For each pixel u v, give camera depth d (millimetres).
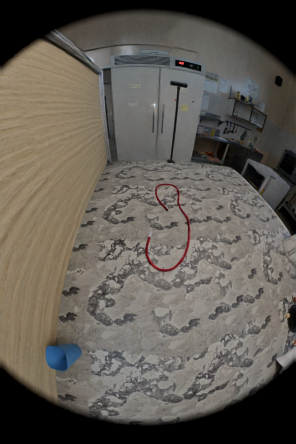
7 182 145
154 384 133
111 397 92
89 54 752
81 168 507
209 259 405
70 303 288
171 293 331
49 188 295
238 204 632
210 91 1320
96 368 158
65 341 200
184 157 1729
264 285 299
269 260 368
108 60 914
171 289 340
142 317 281
